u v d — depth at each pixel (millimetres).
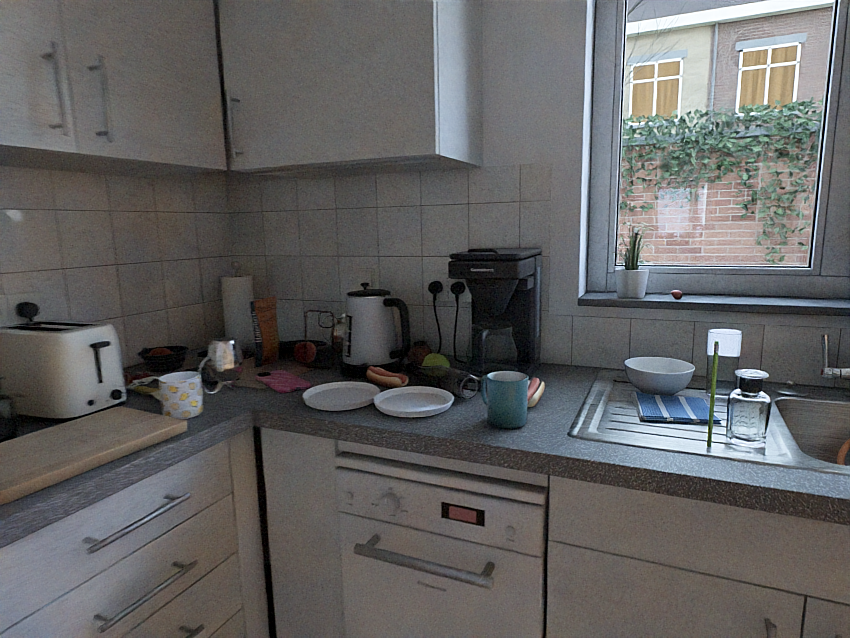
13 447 957
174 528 1076
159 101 1278
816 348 1269
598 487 950
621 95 1492
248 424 1193
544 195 1467
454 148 1327
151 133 1264
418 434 1038
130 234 1586
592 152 1525
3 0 977
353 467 1146
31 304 1312
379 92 1264
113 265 1544
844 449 1136
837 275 1341
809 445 1192
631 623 967
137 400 1283
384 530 1138
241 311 1800
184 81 1339
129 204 1578
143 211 1622
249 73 1404
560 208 1461
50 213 1381
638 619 960
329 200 1748
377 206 1681
